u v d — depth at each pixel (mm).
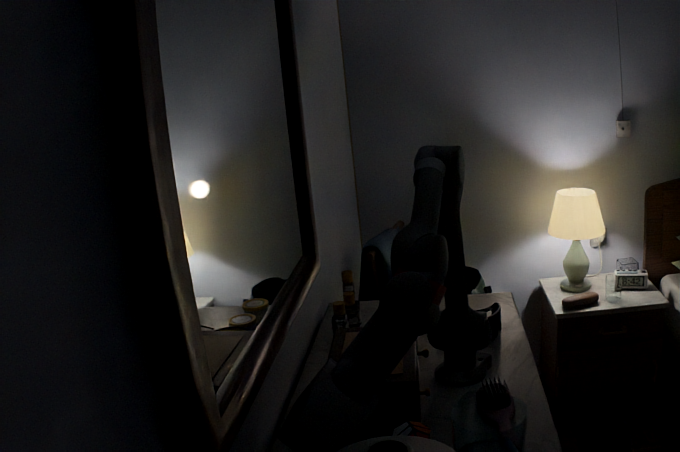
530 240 2514
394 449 584
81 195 537
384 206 2553
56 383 467
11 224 427
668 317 2272
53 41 488
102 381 544
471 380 1158
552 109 2365
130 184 640
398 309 772
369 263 2098
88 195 550
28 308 441
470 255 2562
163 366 684
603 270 2506
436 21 2334
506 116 2397
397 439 583
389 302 781
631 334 2166
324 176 1845
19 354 421
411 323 769
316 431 675
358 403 720
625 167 2383
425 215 866
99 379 539
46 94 480
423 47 2368
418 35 2358
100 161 576
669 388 2462
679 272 2400
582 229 2217
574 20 2259
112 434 547
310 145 1661
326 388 712
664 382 2521
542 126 2388
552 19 2271
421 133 2457
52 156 490
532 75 2341
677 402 2337
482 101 2394
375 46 2389
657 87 2278
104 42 583
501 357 1254
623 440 2086
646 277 2228
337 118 2181
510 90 2368
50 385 457
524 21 2289
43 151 476
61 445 458
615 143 2364
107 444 534
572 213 2228
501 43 2324
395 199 2540
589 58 2291
